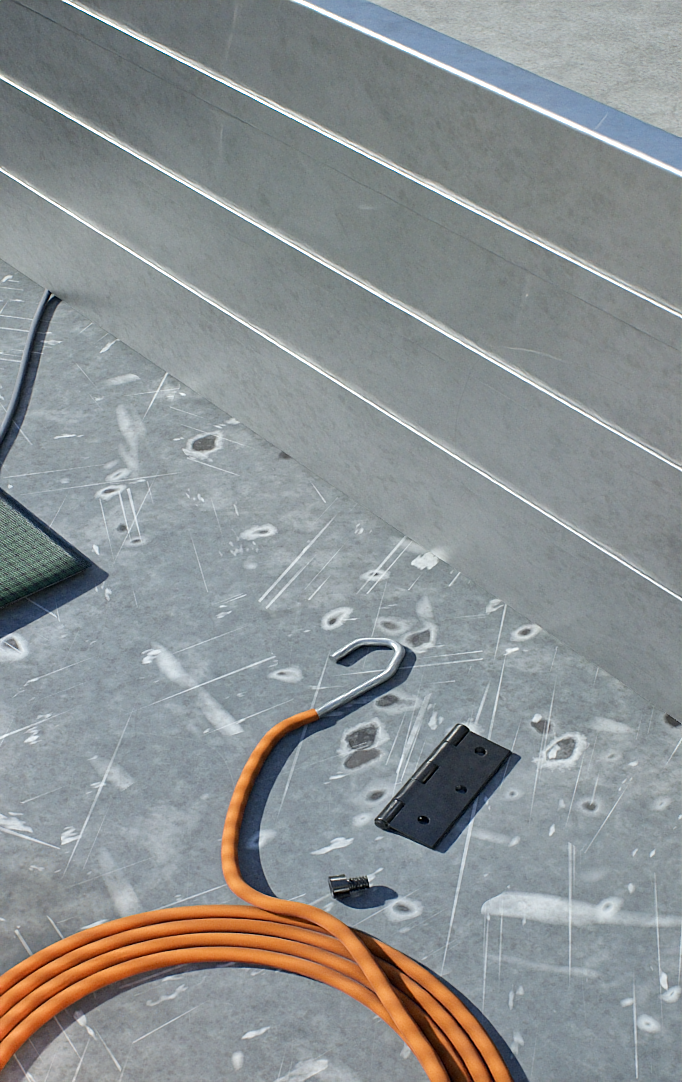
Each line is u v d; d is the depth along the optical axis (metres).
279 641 0.849
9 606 0.867
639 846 0.750
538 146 0.627
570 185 0.626
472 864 0.741
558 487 0.759
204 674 0.830
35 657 0.838
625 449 0.698
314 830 0.755
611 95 2.903
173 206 0.883
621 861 0.743
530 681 0.829
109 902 0.724
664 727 0.806
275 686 0.824
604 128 0.602
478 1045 0.665
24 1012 0.674
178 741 0.796
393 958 0.695
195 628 0.856
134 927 0.708
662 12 3.177
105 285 1.014
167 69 0.799
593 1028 0.678
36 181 1.000
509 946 0.708
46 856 0.742
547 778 0.780
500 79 0.632
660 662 0.782
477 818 0.761
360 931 0.713
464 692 0.823
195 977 0.695
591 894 0.729
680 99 2.894
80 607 0.867
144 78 0.825
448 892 0.729
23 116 0.959
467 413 0.781
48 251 1.051
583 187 0.621
